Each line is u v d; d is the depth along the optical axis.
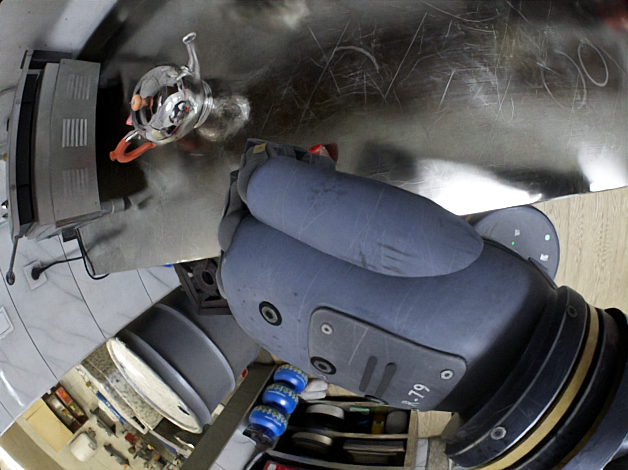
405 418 1.412
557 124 0.186
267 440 1.160
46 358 0.438
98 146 0.432
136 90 0.236
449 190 0.266
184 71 0.236
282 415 1.289
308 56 0.257
